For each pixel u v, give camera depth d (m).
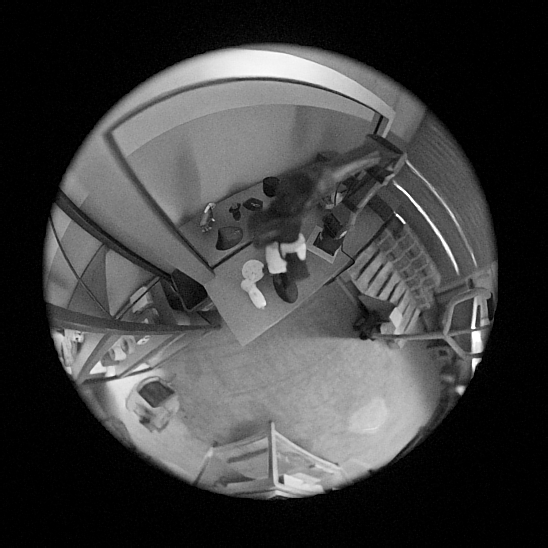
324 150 0.733
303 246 0.329
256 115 0.348
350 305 1.231
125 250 0.418
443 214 0.669
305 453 0.544
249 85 0.202
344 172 0.180
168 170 0.355
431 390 0.667
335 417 0.822
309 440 0.718
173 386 0.905
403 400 0.755
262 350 1.097
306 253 0.537
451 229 0.635
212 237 0.557
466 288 0.587
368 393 0.893
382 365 0.995
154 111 0.131
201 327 0.797
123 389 0.730
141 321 0.538
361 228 0.592
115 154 0.063
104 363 0.339
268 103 0.309
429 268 0.895
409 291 1.126
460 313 0.703
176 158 0.339
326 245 0.505
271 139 0.499
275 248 0.317
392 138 0.699
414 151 0.574
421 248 0.965
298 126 0.481
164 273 0.738
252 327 0.443
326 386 0.967
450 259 0.766
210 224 0.581
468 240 0.437
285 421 0.836
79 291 0.229
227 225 0.578
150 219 0.177
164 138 0.242
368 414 0.780
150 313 0.560
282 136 0.508
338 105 0.386
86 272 0.262
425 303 0.955
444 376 0.617
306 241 0.555
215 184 0.560
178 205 0.515
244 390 0.959
